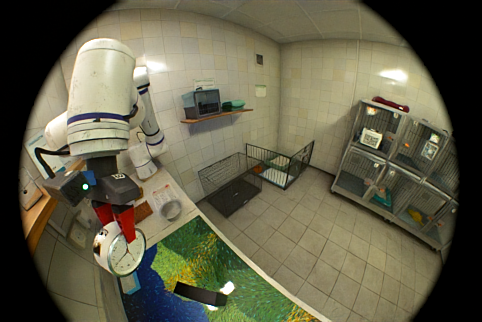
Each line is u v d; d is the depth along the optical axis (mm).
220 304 256
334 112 1702
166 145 947
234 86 1492
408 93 629
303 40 1274
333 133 1908
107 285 273
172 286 356
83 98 68
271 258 1210
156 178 955
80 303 119
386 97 929
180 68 946
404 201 921
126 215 149
